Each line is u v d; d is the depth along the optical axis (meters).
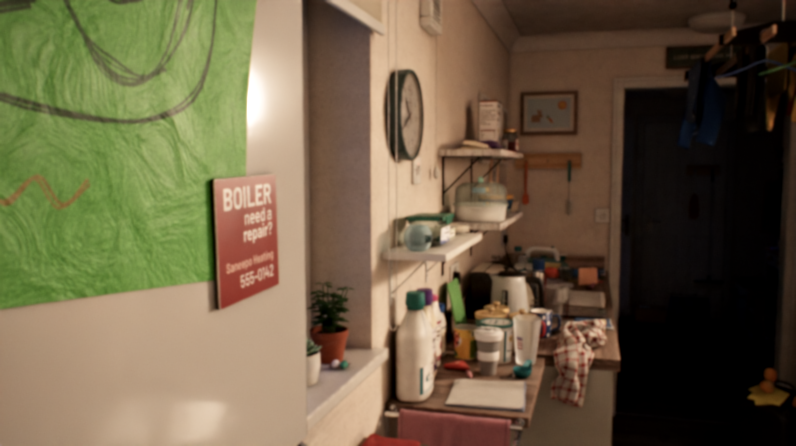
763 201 6.480
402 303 1.916
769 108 2.683
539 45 4.053
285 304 0.387
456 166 2.626
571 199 4.087
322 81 1.635
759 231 6.511
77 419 0.230
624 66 3.939
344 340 1.539
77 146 0.227
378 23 1.559
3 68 0.197
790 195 3.736
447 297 2.517
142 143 0.260
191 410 0.297
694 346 5.730
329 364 1.527
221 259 0.313
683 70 3.850
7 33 0.198
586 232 4.078
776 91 2.528
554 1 3.198
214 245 0.309
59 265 0.220
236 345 0.334
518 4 3.258
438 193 2.331
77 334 0.230
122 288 0.251
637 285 6.865
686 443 3.701
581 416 2.219
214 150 0.310
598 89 3.991
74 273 0.227
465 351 2.169
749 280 6.328
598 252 4.067
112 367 0.247
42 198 0.213
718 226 6.616
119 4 0.245
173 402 0.284
